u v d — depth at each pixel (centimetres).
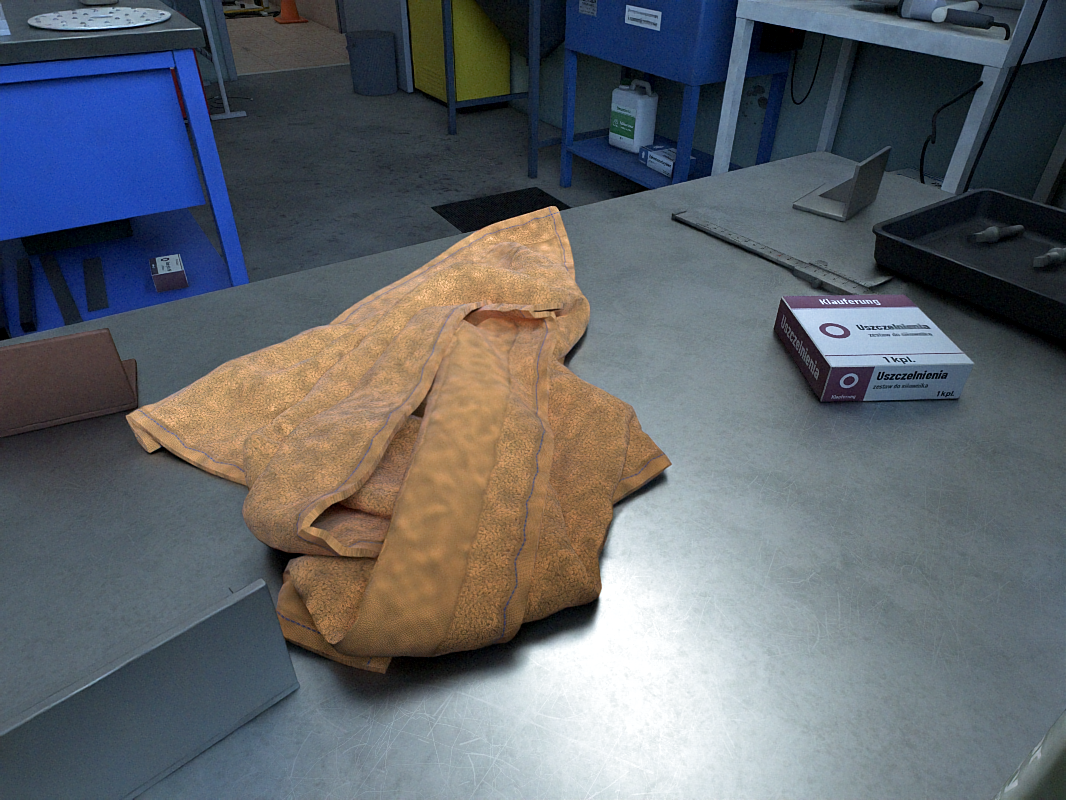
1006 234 71.3
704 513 40.7
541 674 32.3
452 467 37.4
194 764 28.8
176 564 37.1
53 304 199.4
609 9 276.7
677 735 30.1
